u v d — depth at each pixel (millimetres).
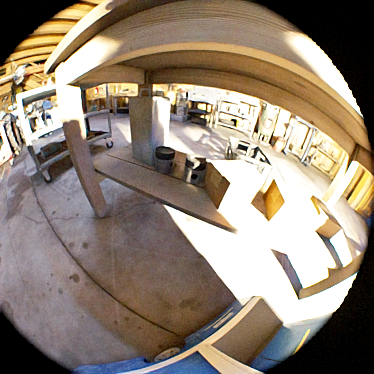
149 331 263
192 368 65
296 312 198
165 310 337
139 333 252
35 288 252
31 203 637
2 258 242
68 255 447
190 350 134
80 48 131
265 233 301
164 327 281
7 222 437
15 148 1408
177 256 526
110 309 311
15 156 1375
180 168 545
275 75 203
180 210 382
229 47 79
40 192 743
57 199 714
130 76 444
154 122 425
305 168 1753
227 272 459
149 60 341
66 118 297
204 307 344
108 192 819
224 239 598
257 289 370
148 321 296
